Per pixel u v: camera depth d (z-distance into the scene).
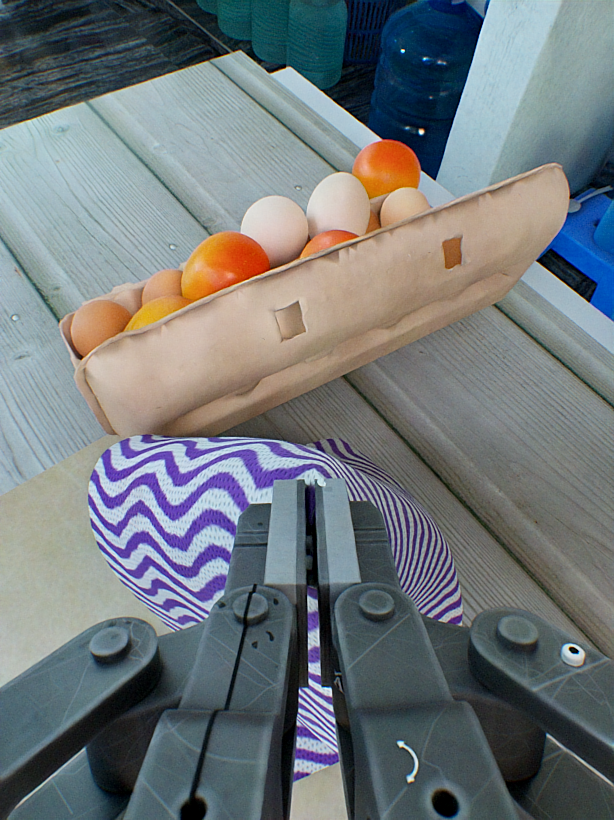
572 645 0.070
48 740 0.060
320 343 0.274
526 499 0.353
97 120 0.520
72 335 0.345
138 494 0.205
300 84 0.578
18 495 0.331
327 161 0.512
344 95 1.708
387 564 0.096
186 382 0.243
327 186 0.359
